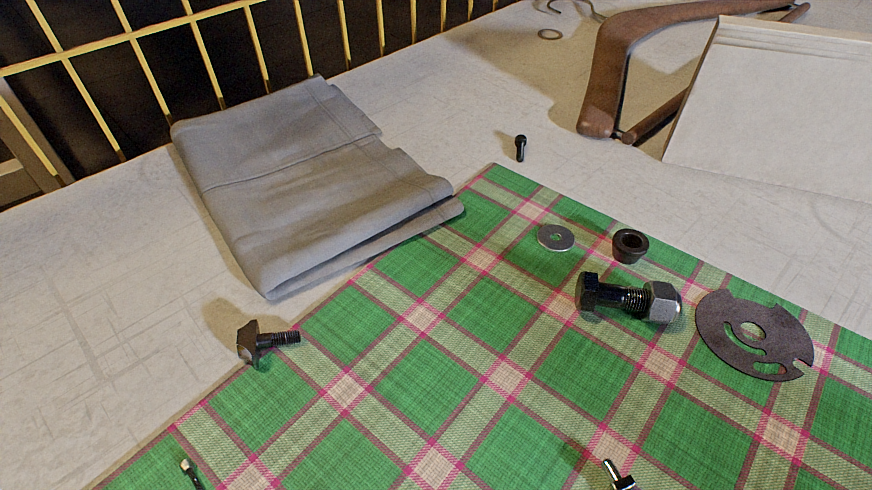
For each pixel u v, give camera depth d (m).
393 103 0.437
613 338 0.263
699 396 0.239
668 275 0.294
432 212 0.323
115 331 0.269
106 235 0.321
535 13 0.581
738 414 0.233
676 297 0.254
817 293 0.286
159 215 0.334
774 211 0.336
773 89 0.314
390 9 2.607
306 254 0.287
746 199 0.344
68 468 0.218
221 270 0.299
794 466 0.216
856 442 0.223
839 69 0.294
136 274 0.297
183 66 2.155
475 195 0.346
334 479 0.213
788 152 0.337
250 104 0.413
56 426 0.231
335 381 0.246
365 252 0.301
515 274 0.294
